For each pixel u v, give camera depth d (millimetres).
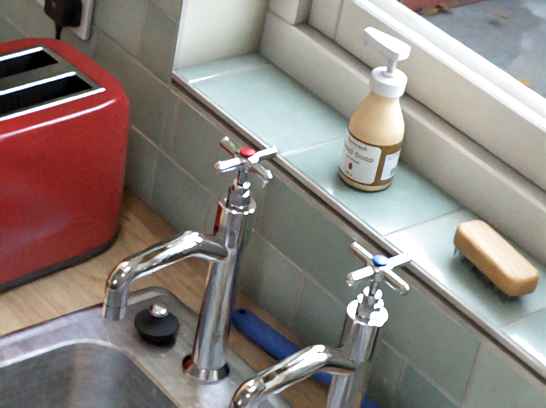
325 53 1655
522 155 1500
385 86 1481
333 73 1653
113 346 1554
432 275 1438
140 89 1726
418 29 1590
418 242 1478
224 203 1432
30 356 1522
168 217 1744
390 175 1535
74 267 1651
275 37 1713
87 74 1607
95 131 1566
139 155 1760
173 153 1707
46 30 1849
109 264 1666
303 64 1687
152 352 1554
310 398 1541
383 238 1476
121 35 1730
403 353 1490
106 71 1619
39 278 1626
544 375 1352
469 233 1443
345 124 1640
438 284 1430
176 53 1662
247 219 1432
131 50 1721
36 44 1640
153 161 1741
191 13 1645
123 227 1727
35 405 1558
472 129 1543
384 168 1522
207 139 1652
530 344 1375
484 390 1416
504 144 1515
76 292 1617
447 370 1448
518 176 1508
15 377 1521
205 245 1423
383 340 1510
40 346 1533
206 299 1487
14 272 1585
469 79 1531
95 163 1588
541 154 1481
